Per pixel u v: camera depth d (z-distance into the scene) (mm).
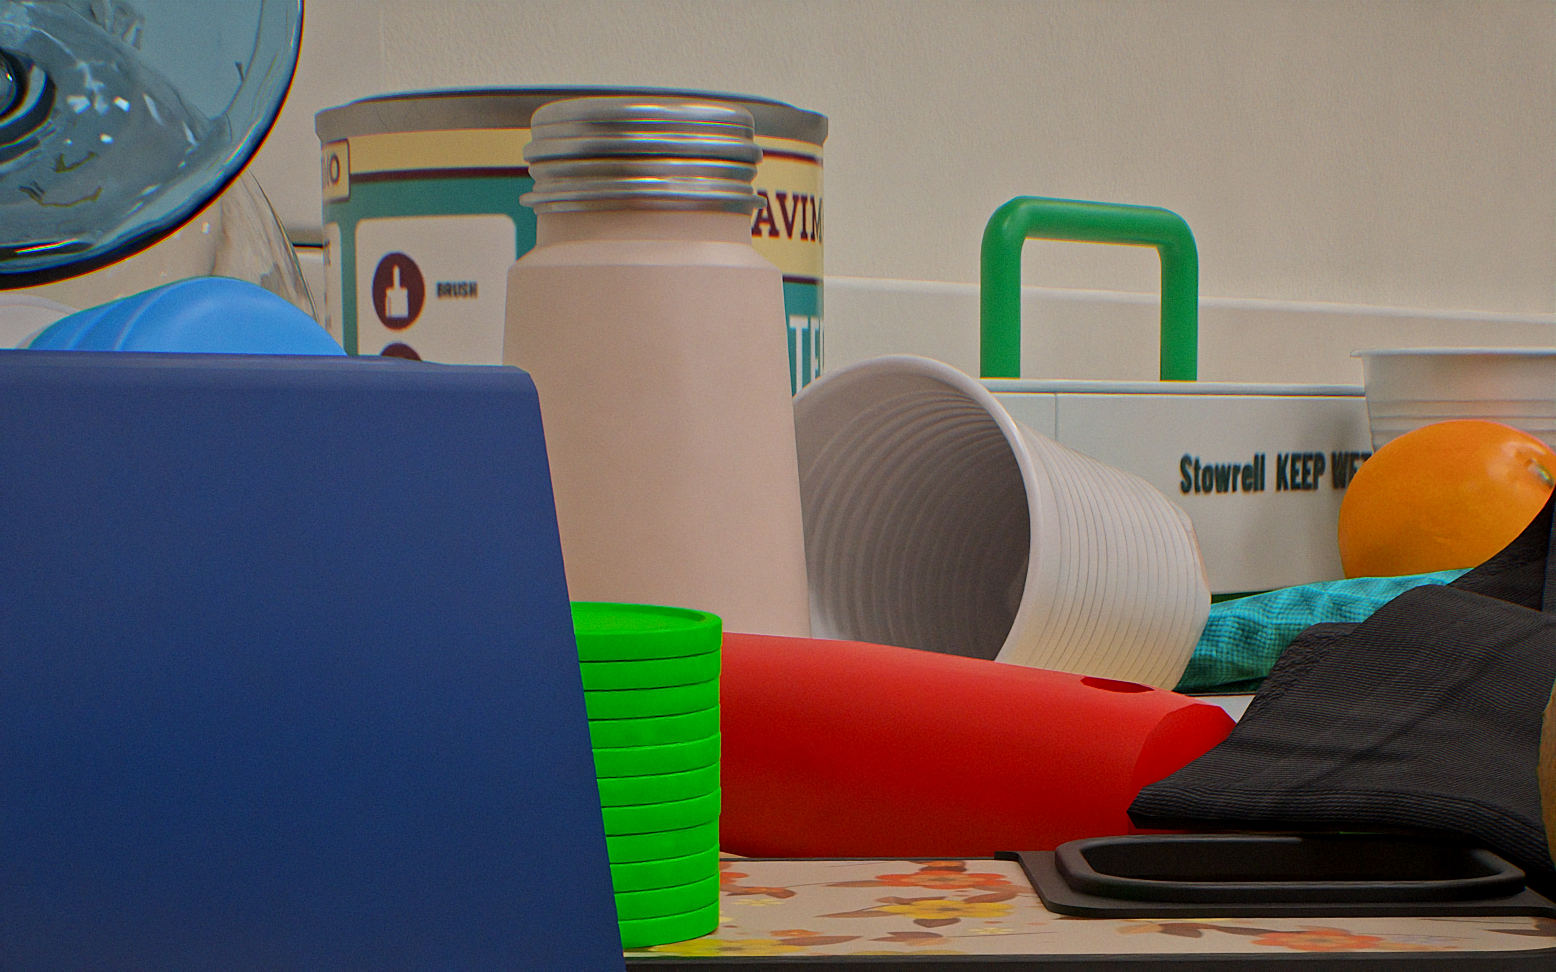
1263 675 676
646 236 567
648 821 314
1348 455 911
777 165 680
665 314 564
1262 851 377
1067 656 622
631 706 311
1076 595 615
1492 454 802
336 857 236
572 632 257
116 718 221
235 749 229
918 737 413
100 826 219
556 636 256
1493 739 389
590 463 566
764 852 434
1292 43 1118
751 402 573
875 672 422
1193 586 653
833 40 930
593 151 564
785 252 684
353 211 678
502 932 248
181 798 225
